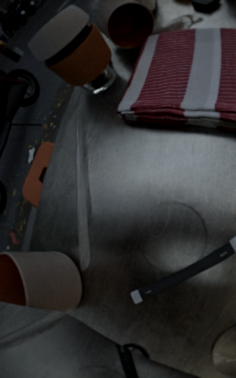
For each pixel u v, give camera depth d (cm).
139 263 16.5
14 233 138.5
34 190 64.3
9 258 17.1
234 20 17.3
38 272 14.5
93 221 20.4
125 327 15.1
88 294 18.2
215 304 12.1
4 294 16.1
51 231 23.4
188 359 11.2
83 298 18.4
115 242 18.4
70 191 23.5
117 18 25.2
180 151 17.4
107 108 24.2
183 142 17.5
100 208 20.4
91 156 23.2
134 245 17.3
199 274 13.6
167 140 18.4
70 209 22.7
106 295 17.2
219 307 11.8
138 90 20.5
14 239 135.7
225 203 14.1
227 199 14.1
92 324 16.9
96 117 24.8
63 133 27.7
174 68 18.8
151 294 14.4
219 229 13.8
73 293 16.6
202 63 17.4
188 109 16.1
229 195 14.1
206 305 12.4
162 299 14.4
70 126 27.3
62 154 26.3
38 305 12.7
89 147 23.8
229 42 16.0
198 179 15.9
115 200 19.7
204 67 17.0
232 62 15.4
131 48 24.8
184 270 13.8
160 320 13.8
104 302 17.0
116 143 21.7
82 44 17.2
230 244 12.6
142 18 23.7
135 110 18.9
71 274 17.6
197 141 16.8
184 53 18.9
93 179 22.0
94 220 20.4
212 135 16.1
